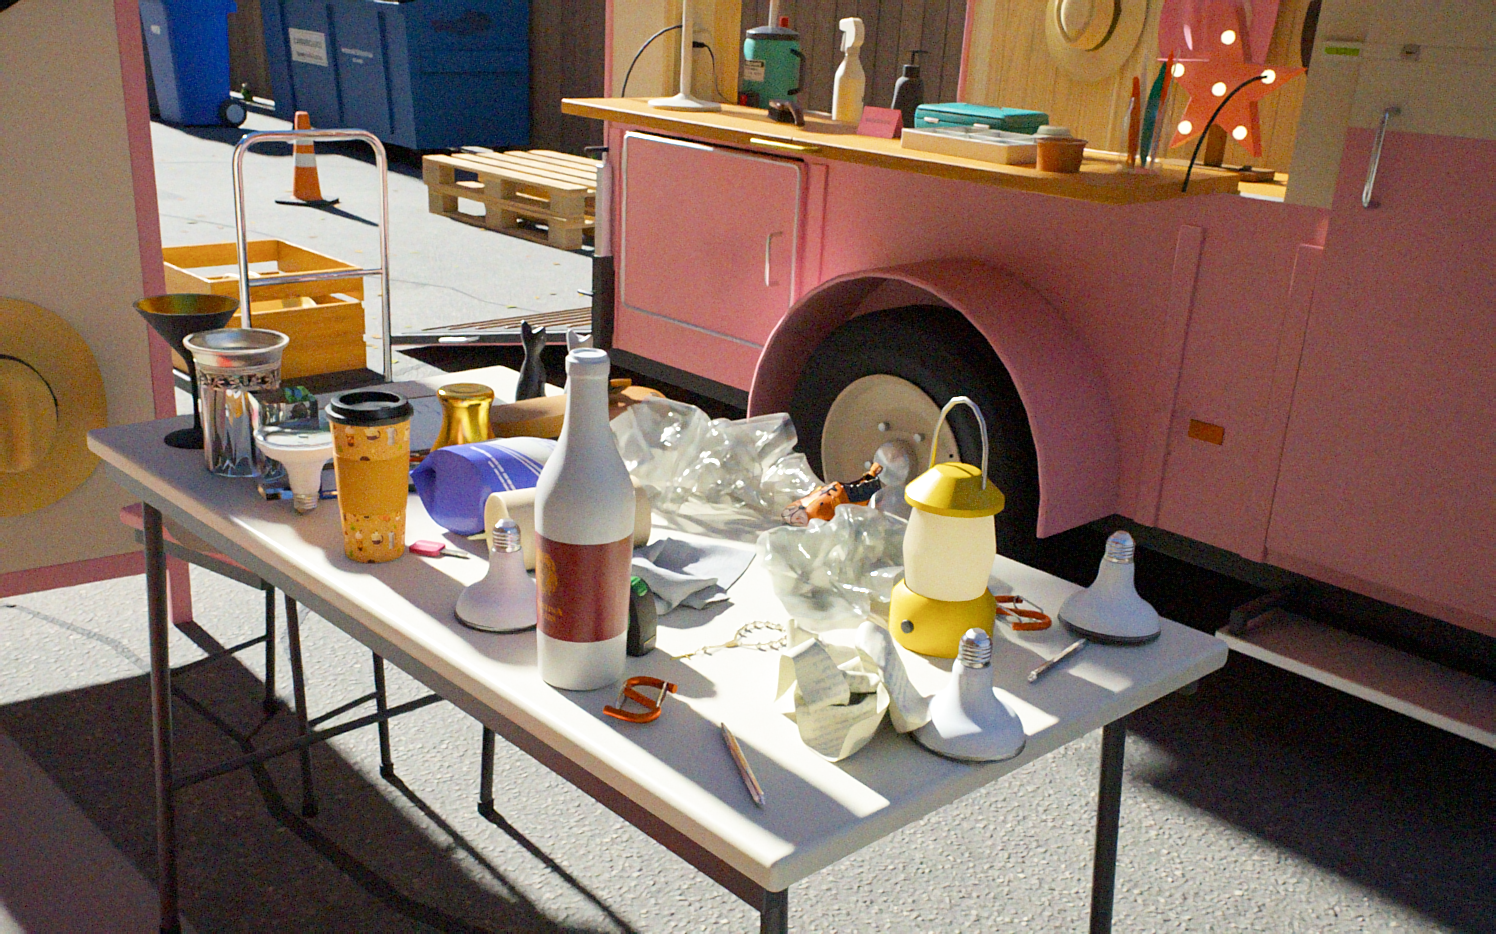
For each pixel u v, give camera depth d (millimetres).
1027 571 1546
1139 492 2985
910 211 3288
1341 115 2570
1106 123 4569
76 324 2754
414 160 9388
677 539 1530
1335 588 2751
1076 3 4425
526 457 1577
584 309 5598
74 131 2657
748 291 3689
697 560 1524
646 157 3873
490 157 7968
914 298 3327
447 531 1571
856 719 1199
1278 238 2689
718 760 1146
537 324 4859
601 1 9132
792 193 3513
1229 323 2787
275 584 1553
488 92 9478
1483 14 2360
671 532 1600
